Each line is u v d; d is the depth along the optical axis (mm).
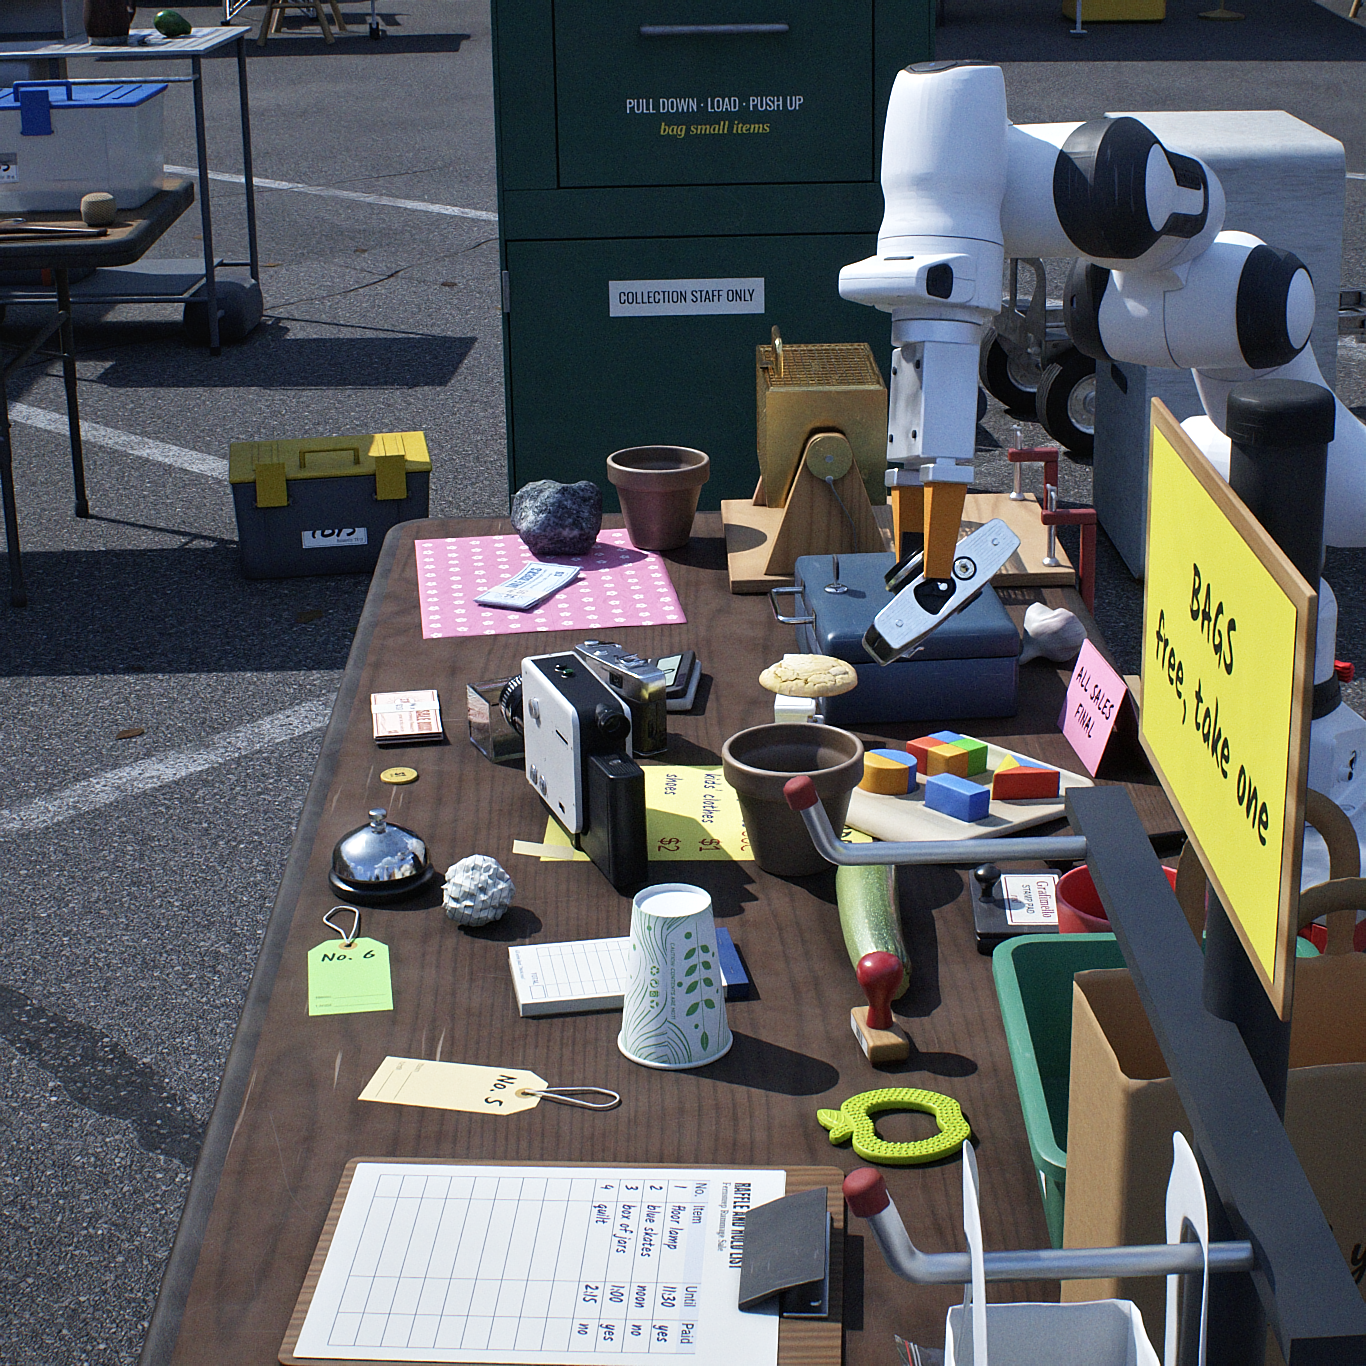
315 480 5110
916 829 2068
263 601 5038
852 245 4922
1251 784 754
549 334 4959
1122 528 5158
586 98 4824
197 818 4010
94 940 3595
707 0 4775
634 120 4839
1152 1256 706
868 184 4888
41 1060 3258
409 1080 1722
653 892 1759
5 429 4923
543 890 2011
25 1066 3243
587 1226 1539
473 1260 1504
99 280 7287
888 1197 698
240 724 4399
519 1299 1465
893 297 1700
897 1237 700
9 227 4871
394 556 2853
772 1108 1680
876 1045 1725
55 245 4760
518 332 4956
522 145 4848
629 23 4784
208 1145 1644
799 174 4879
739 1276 1484
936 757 2176
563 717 2041
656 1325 1438
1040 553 2770
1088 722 2253
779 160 4870
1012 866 2038
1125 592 5002
